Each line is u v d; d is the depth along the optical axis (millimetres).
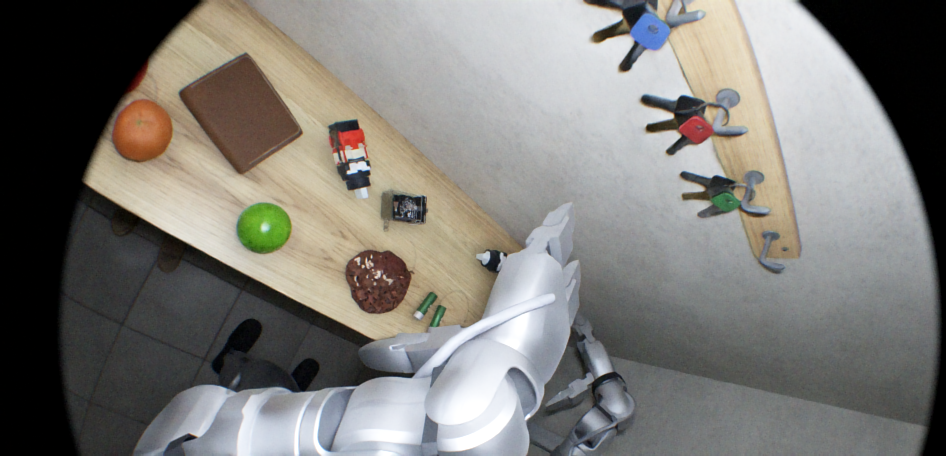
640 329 870
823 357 597
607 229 547
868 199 294
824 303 466
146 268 974
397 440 180
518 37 315
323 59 442
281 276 462
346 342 1408
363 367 1465
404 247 566
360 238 521
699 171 371
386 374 1533
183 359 1070
